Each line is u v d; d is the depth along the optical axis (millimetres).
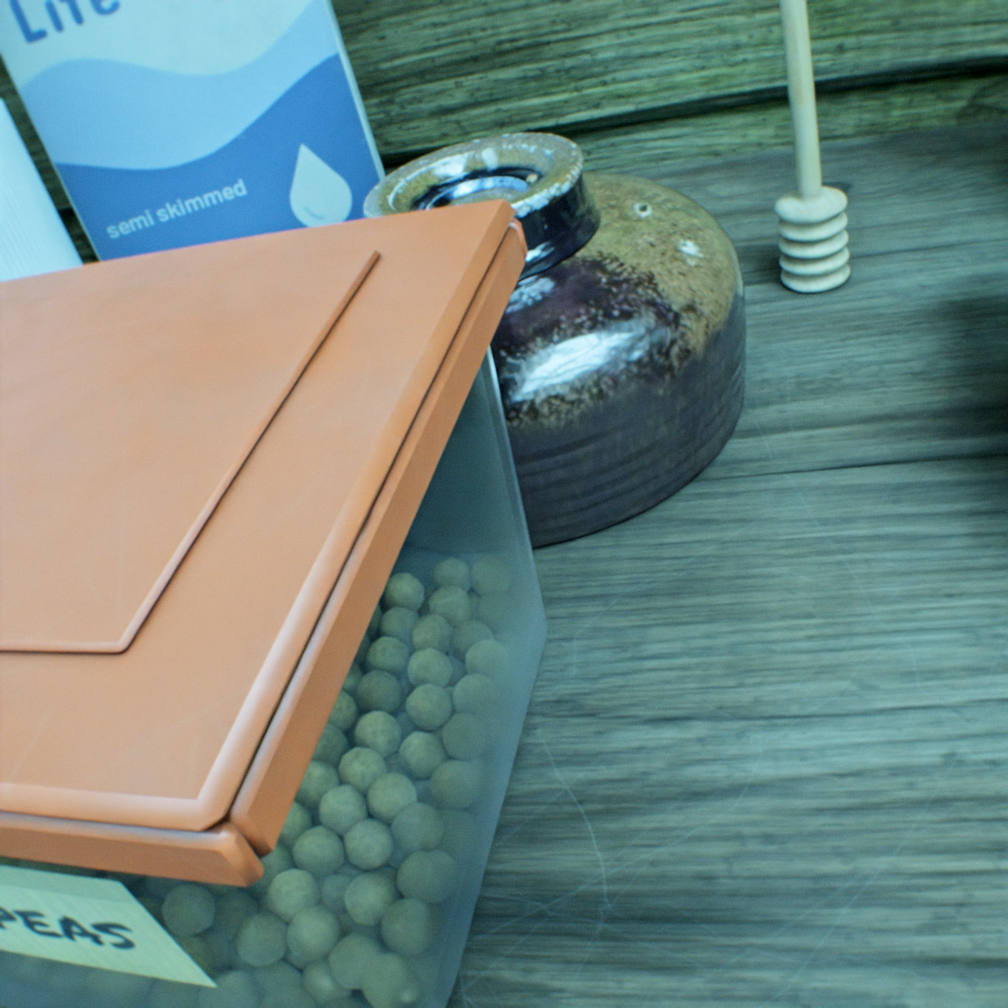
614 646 213
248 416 132
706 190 372
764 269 318
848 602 207
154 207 304
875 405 254
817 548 221
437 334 140
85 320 171
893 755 178
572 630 220
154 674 100
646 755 191
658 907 167
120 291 177
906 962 150
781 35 385
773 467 248
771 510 233
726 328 233
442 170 253
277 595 105
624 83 407
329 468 121
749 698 195
